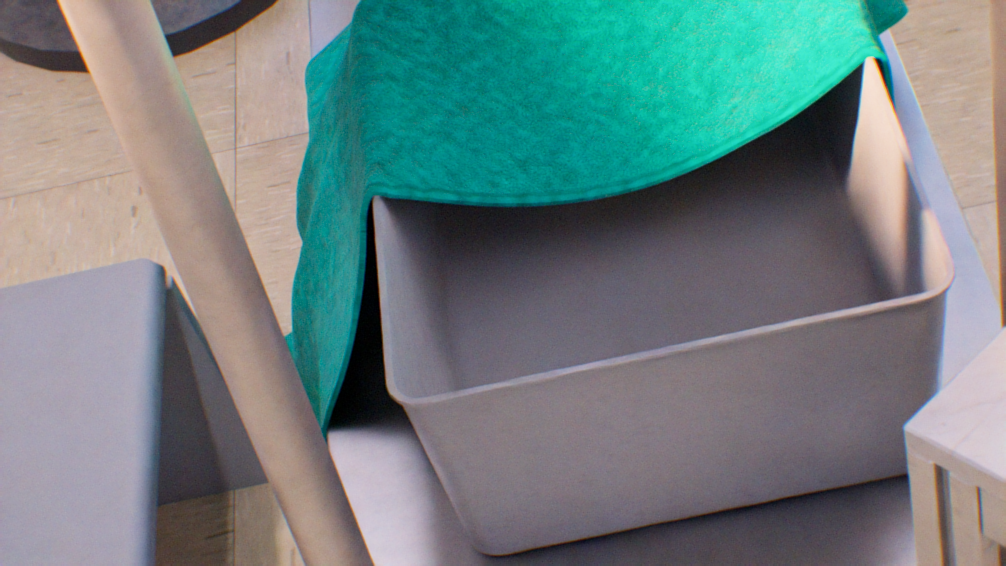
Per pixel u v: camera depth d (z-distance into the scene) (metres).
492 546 1.249
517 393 1.143
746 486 1.232
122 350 1.411
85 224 1.938
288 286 1.817
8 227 1.958
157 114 0.918
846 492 1.247
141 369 1.396
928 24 1.905
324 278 1.428
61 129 2.057
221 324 1.010
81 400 1.382
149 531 1.298
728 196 1.460
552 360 1.376
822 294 1.371
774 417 1.186
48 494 1.324
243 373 1.035
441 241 1.479
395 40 1.392
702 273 1.408
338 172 1.389
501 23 1.410
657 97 1.364
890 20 1.460
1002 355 0.966
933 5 1.923
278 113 2.005
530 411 1.156
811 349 1.144
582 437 1.179
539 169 1.336
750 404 1.174
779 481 1.232
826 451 1.215
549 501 1.221
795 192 1.449
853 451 1.218
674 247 1.432
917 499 0.979
